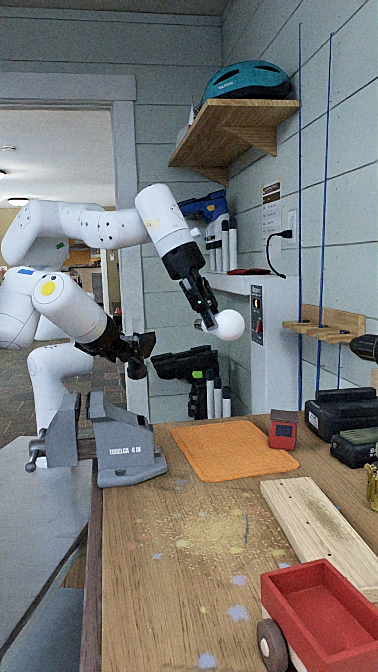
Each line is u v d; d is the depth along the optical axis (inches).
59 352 49.68
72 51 89.94
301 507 26.22
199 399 90.85
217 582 21.50
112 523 26.71
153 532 25.67
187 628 18.87
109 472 31.77
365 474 31.55
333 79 51.30
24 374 227.09
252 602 20.17
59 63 89.86
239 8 81.88
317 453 35.20
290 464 33.15
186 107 94.78
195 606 20.06
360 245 47.93
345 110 49.21
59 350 49.86
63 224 43.38
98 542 24.92
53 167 231.30
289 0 61.27
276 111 60.80
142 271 97.86
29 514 40.73
